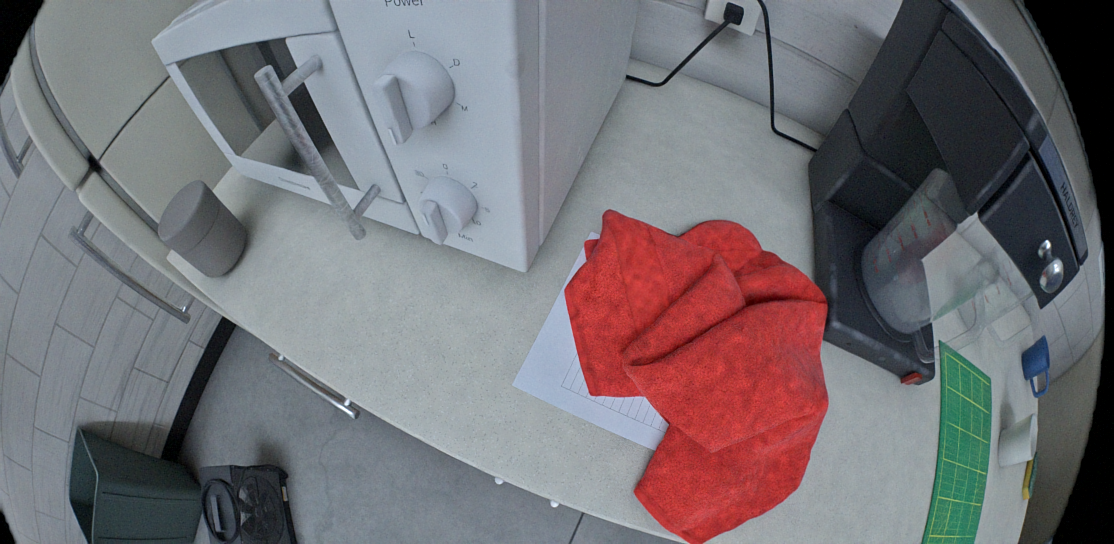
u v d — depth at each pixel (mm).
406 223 331
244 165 368
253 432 1097
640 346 276
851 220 328
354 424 1131
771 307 262
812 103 423
